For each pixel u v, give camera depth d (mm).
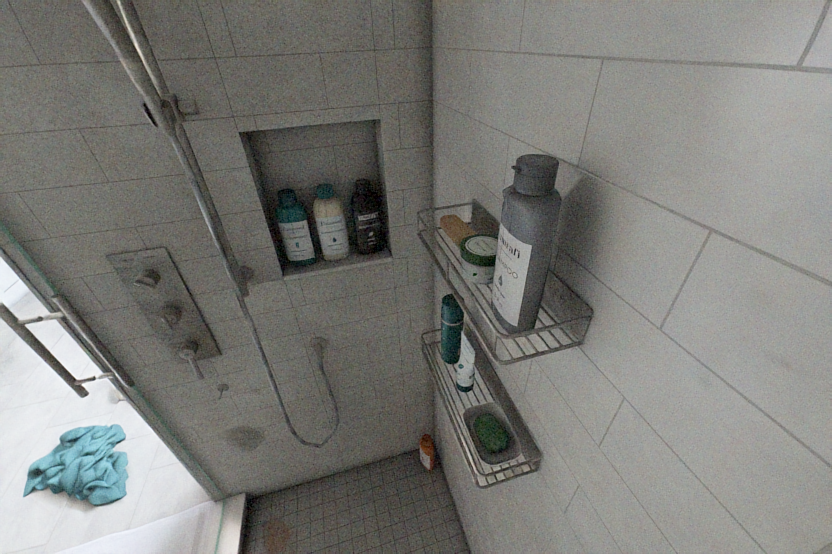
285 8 622
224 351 999
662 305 302
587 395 428
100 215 721
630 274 330
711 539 299
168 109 562
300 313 999
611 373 380
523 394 604
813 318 206
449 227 600
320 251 1011
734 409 259
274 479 1422
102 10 450
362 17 660
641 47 278
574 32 342
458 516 1372
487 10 488
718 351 262
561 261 431
